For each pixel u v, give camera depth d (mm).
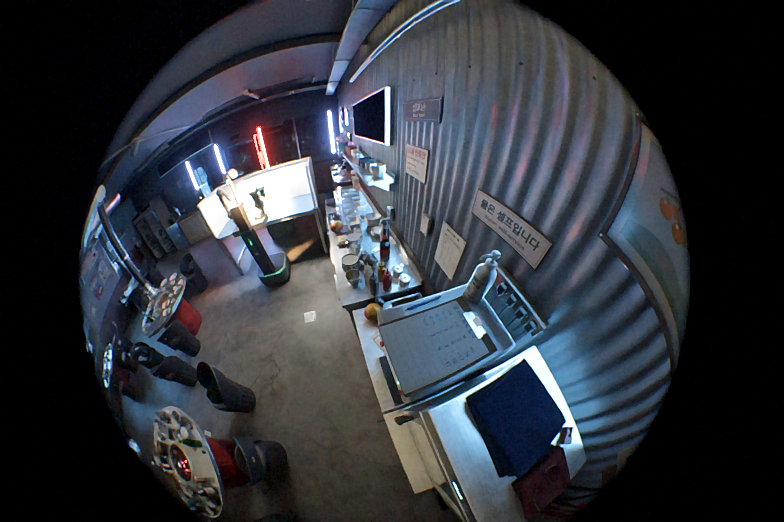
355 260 1345
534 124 253
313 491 758
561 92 127
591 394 207
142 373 871
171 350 1403
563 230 309
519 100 246
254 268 2614
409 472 539
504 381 312
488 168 479
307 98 2626
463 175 621
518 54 134
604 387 171
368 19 320
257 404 1277
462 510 163
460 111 473
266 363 1601
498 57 195
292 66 1068
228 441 883
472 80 334
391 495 788
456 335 500
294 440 1099
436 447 301
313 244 2995
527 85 195
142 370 907
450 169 675
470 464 216
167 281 1485
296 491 722
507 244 522
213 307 2040
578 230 260
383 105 893
